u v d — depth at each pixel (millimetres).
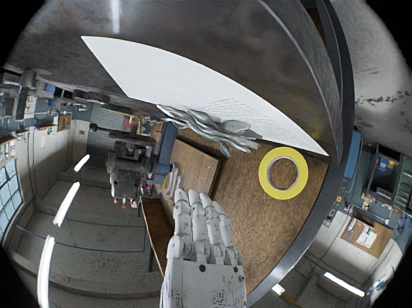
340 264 1224
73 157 3592
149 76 89
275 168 405
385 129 614
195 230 112
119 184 368
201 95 113
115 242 1882
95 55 52
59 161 2518
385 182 886
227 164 598
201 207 136
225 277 80
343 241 1414
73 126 3249
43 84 770
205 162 676
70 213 1681
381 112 515
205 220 124
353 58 381
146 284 1213
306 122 83
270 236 364
